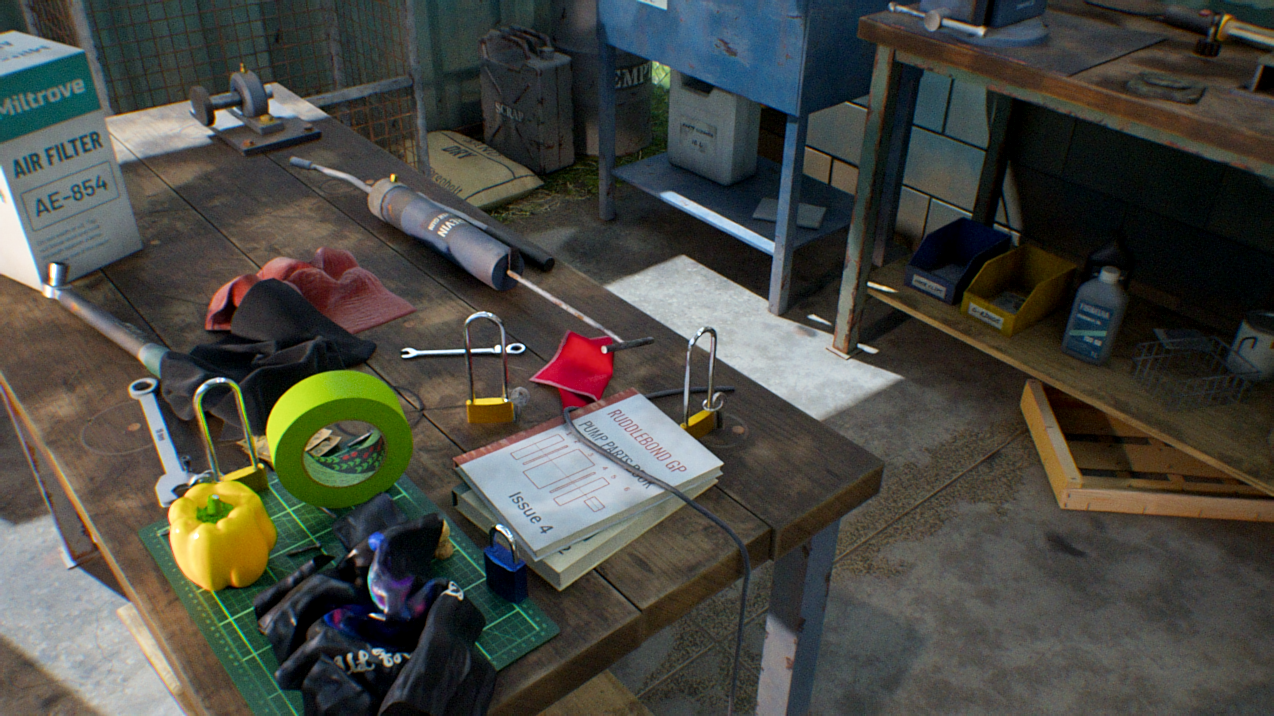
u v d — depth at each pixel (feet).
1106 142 8.997
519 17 13.285
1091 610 6.842
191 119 6.168
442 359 4.109
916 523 7.505
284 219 5.102
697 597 3.224
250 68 11.341
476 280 4.638
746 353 9.316
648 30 9.781
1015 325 8.336
